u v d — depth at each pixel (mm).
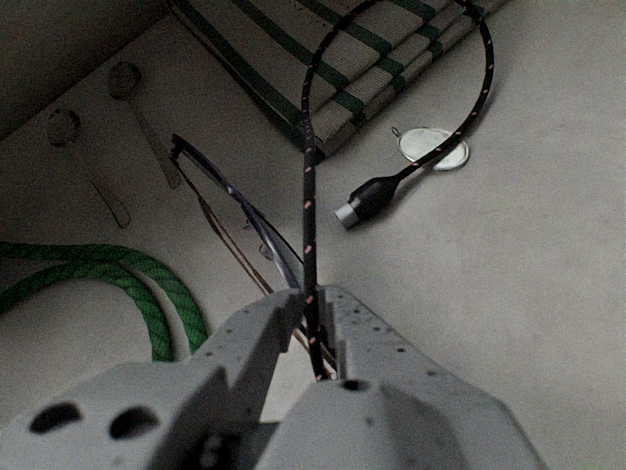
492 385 156
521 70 212
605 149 181
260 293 204
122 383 56
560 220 174
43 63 324
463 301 173
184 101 287
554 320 159
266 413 178
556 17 219
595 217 170
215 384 59
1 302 247
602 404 144
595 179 177
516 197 184
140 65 324
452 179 198
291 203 222
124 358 213
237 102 270
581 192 176
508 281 170
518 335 161
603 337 152
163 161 263
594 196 174
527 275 169
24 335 241
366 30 228
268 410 179
